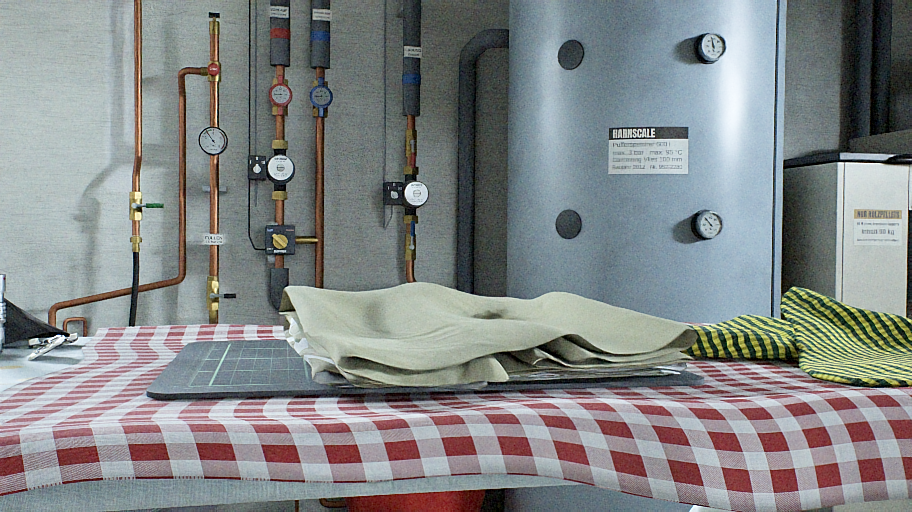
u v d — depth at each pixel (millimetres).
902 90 3372
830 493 378
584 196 2315
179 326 707
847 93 3323
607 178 2284
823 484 378
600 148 2292
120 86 2773
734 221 2290
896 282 2486
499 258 3047
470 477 368
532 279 2446
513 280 2555
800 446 381
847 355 579
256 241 2870
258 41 2859
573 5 2330
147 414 393
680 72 2246
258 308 2876
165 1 2796
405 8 2843
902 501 2503
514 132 2551
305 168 2899
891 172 2476
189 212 2824
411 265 2866
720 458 368
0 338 591
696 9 2246
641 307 2264
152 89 2793
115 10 2765
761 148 2338
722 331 595
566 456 359
